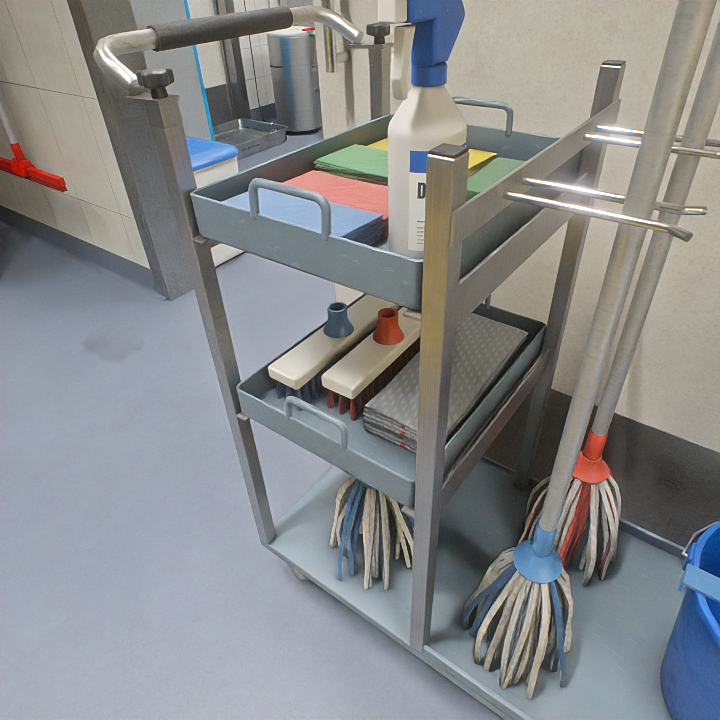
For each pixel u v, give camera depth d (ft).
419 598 2.592
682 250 2.817
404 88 1.502
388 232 2.090
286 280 7.248
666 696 2.653
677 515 3.687
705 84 1.756
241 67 12.747
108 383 5.637
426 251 1.499
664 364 3.194
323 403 2.806
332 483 3.858
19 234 8.774
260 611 3.637
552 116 2.864
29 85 6.289
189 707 3.190
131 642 3.504
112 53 1.998
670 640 2.654
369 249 1.648
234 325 6.423
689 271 2.849
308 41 11.714
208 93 12.688
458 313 1.751
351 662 3.357
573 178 2.447
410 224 1.778
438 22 1.485
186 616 3.628
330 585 3.243
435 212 1.415
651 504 3.771
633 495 3.825
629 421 3.534
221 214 2.007
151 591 3.779
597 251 3.089
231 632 3.532
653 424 3.443
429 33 1.500
